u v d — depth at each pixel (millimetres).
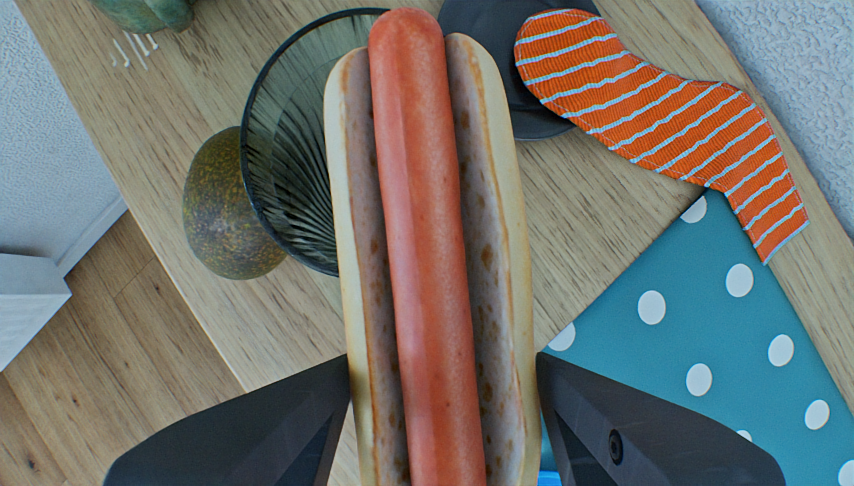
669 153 342
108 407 1088
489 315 132
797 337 334
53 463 1074
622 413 95
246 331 329
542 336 336
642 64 344
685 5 353
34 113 689
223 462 75
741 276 336
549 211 341
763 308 336
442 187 119
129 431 1088
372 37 117
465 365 122
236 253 259
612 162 344
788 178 346
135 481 67
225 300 329
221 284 330
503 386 128
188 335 1106
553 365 128
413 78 114
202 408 1099
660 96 344
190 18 288
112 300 1102
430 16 117
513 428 126
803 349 333
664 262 341
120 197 1060
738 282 337
